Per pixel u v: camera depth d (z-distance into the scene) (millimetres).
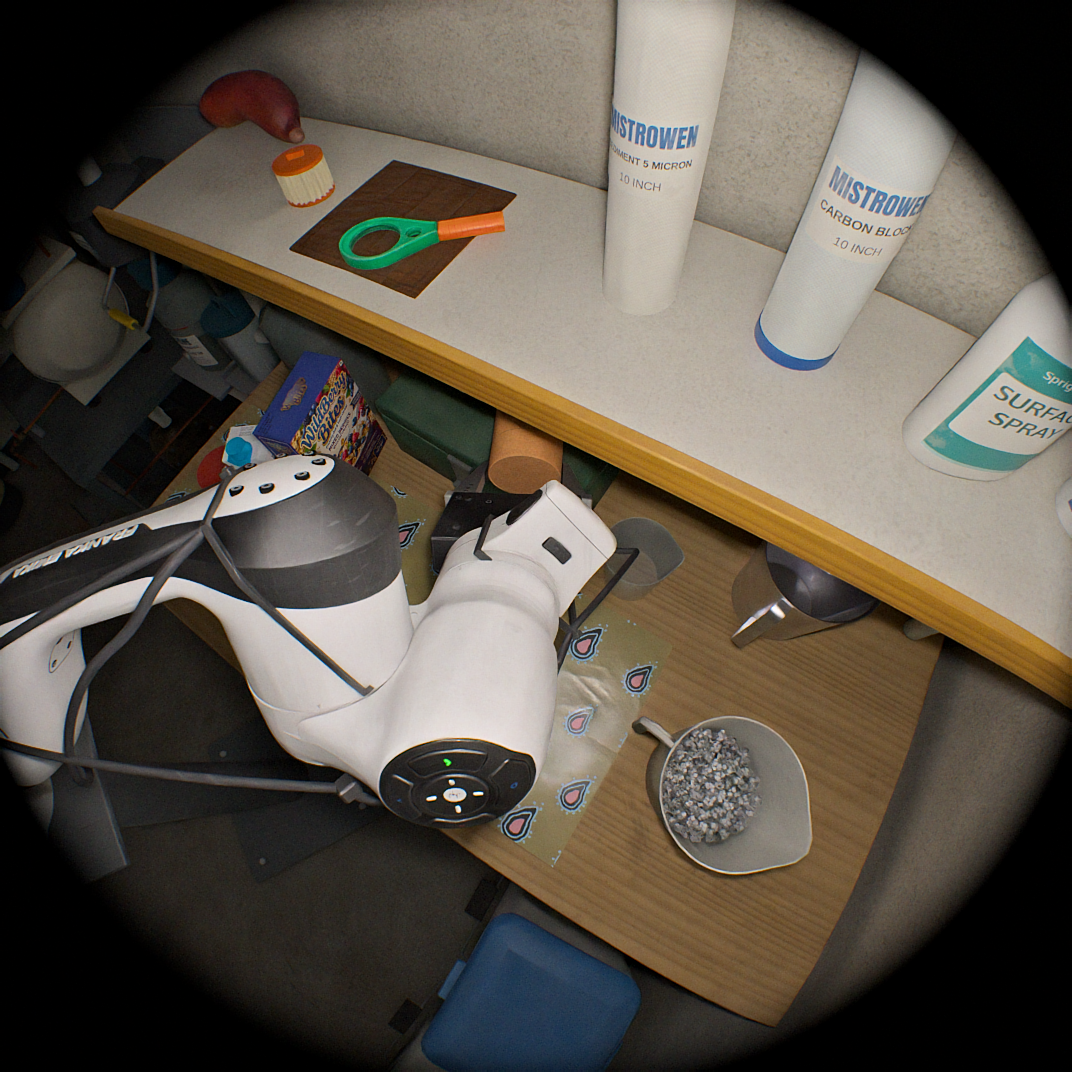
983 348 252
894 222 245
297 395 634
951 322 378
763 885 555
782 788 507
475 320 401
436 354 369
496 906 1294
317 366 652
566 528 323
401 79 464
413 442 751
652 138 267
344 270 437
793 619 553
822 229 271
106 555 210
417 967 1236
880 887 535
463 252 436
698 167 289
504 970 796
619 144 284
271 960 1245
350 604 231
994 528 306
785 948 523
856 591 581
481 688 225
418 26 402
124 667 1616
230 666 1602
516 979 789
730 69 318
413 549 756
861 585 311
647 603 704
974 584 292
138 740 1514
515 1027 754
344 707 251
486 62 408
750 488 308
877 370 361
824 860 560
